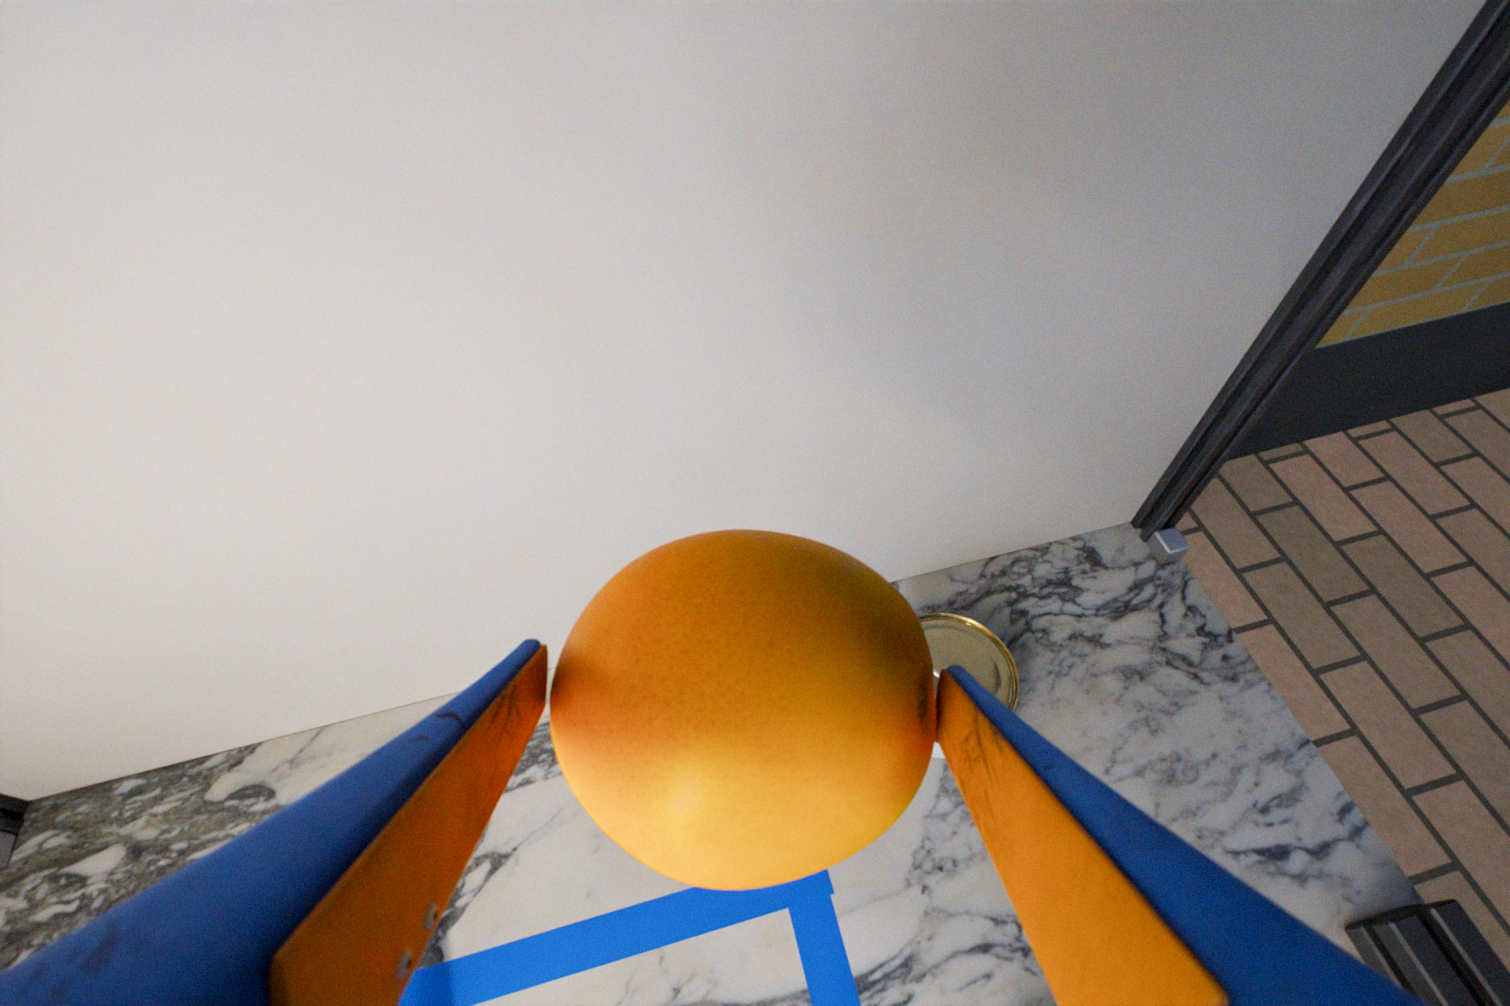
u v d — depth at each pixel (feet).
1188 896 0.223
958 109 0.817
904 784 0.378
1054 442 1.437
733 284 0.932
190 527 1.030
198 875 0.196
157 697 1.353
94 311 0.753
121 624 1.160
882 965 1.318
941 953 1.325
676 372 1.029
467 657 1.529
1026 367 1.223
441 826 0.273
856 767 0.349
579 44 0.670
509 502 1.163
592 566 1.372
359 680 1.491
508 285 0.850
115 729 1.405
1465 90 0.917
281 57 0.620
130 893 1.434
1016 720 0.357
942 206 0.917
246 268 0.757
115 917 0.179
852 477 1.355
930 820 1.454
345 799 0.239
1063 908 0.269
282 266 0.765
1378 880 1.364
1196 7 0.792
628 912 1.381
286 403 0.904
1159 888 0.230
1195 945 0.209
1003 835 0.327
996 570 1.770
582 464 1.134
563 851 1.447
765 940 1.347
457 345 0.899
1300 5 0.821
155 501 0.976
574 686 0.387
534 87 0.689
